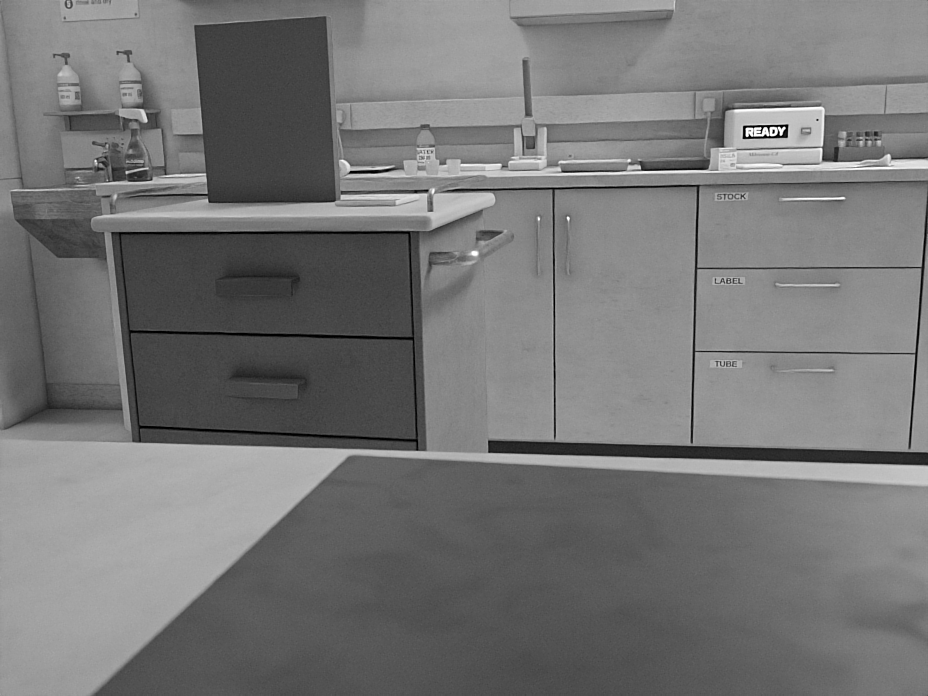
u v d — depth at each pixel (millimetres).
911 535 268
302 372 1598
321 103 1750
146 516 375
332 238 1536
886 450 2876
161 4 3549
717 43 3255
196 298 1616
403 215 1485
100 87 3656
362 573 254
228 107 1807
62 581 322
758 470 405
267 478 413
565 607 233
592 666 208
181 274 1613
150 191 1752
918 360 2786
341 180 1963
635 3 3020
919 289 2745
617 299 2896
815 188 2734
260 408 1631
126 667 213
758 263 2804
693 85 3297
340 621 230
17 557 342
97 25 3607
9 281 3714
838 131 3250
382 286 1534
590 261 2885
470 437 1871
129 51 3540
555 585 245
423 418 1565
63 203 3392
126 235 1621
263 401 1627
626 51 3310
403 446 1584
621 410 2966
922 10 3130
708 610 230
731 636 218
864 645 213
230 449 452
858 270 2762
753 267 2810
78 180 3685
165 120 3640
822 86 3229
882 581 242
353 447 1605
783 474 400
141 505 386
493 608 234
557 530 278
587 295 2908
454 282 1719
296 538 278
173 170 3677
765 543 265
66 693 257
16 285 3757
